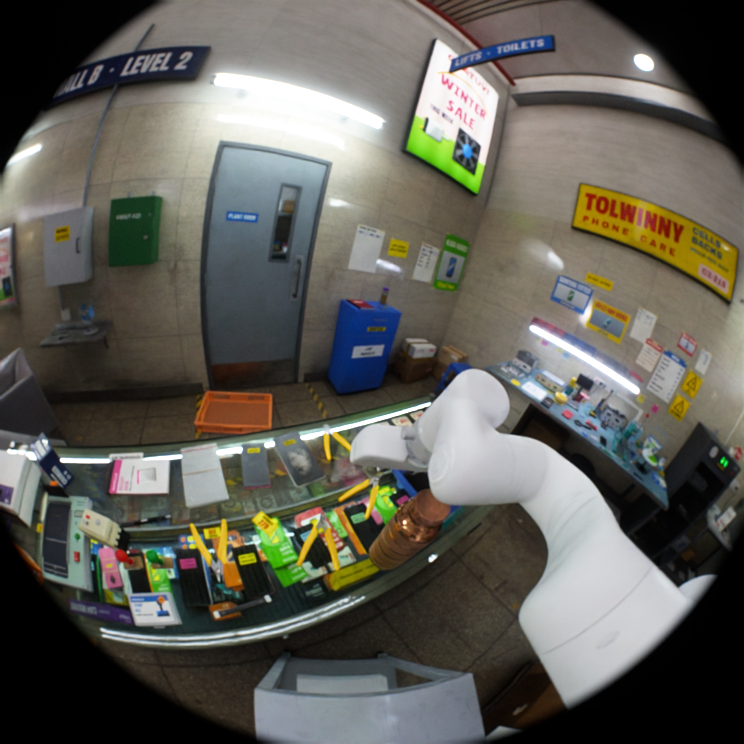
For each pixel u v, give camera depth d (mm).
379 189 1802
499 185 2314
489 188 2432
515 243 2312
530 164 1897
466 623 627
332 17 590
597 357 1540
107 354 1116
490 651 428
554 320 2047
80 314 852
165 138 737
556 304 2011
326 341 2305
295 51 756
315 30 657
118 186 699
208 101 744
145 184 832
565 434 1780
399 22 765
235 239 1426
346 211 1768
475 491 157
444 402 247
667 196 715
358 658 439
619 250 1346
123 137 515
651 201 896
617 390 1483
